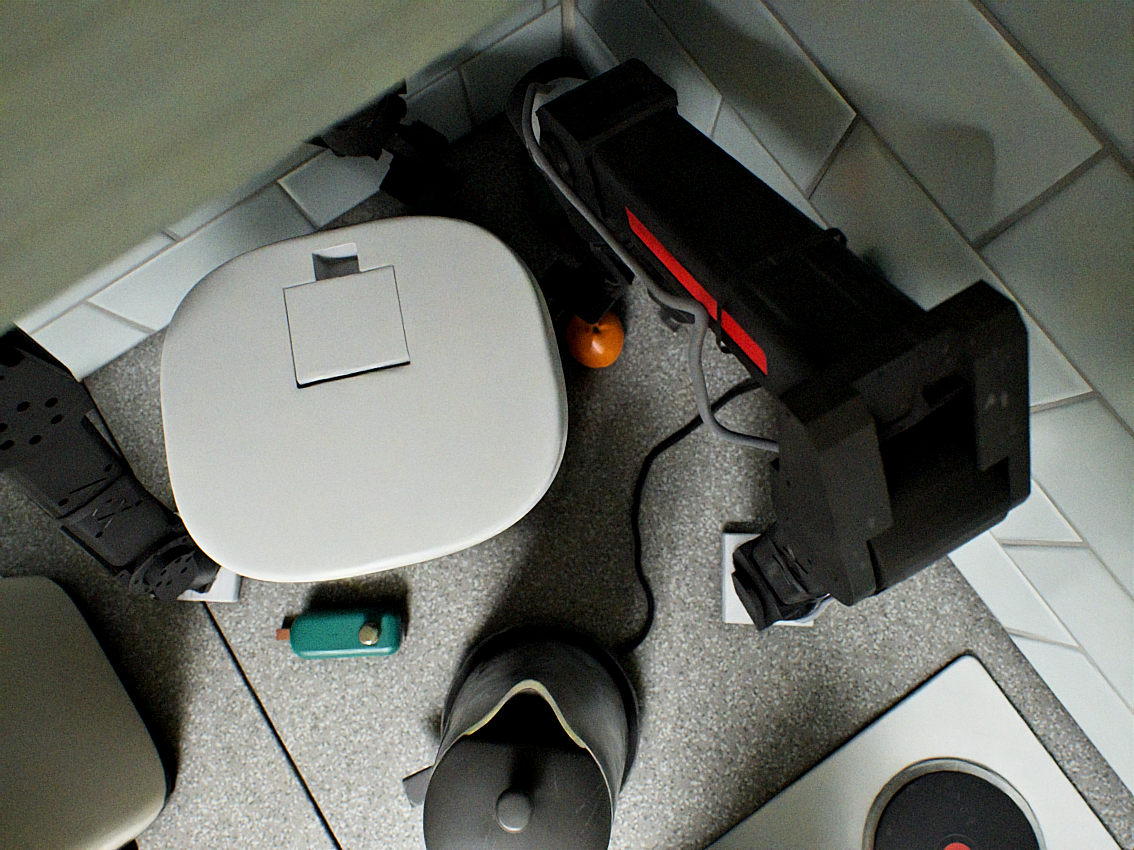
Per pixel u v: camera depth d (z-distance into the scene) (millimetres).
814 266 266
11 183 104
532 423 406
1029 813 596
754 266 270
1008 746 610
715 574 650
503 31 633
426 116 671
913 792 598
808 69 411
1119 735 558
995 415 244
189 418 413
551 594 651
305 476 405
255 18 105
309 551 397
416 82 622
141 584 540
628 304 701
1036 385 399
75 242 121
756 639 638
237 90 114
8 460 332
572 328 657
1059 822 598
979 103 320
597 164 349
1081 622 508
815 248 271
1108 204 294
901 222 418
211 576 638
